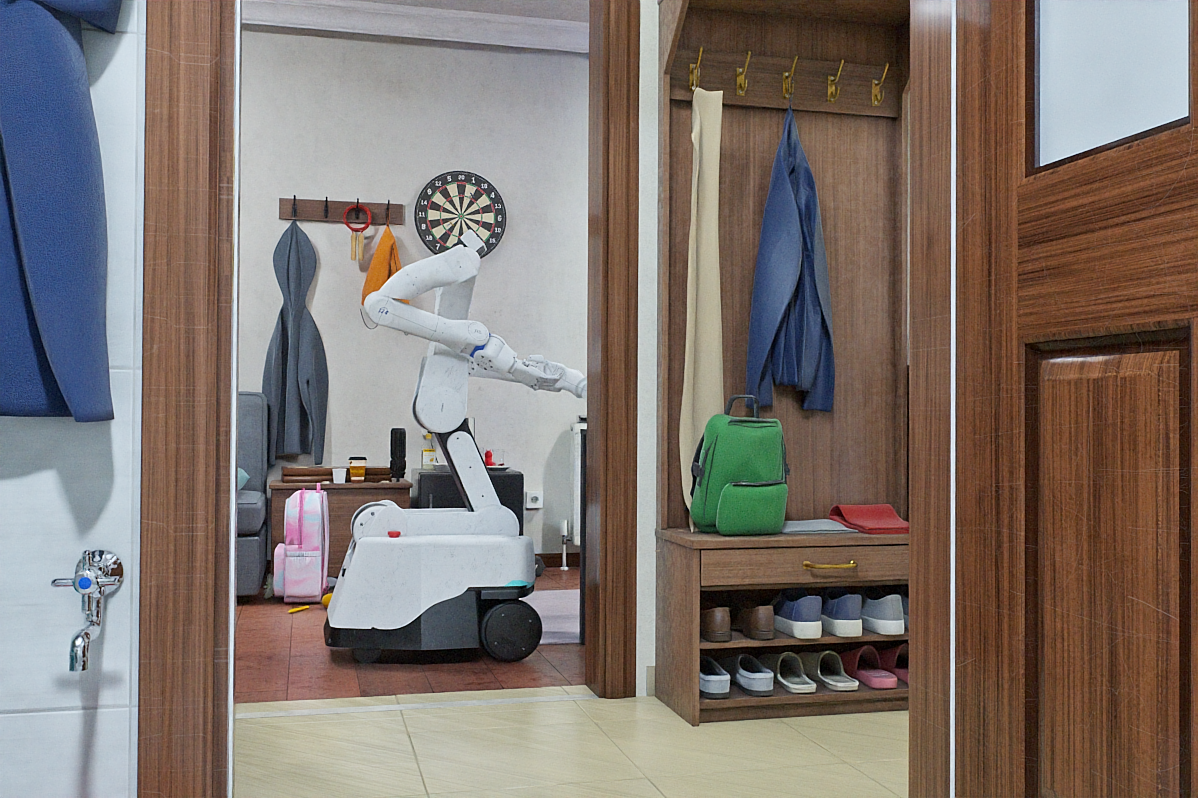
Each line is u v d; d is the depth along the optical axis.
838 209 3.213
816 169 3.198
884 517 3.095
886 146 3.252
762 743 2.639
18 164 1.258
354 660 3.514
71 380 1.263
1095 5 1.349
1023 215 1.450
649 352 3.100
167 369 1.364
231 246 1.394
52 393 1.299
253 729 2.733
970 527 1.559
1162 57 1.242
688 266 3.004
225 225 1.393
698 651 2.782
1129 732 1.257
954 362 1.665
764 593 3.151
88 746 1.348
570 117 5.800
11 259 1.286
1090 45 1.357
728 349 3.127
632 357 3.079
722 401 3.070
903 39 3.221
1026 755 1.444
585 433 3.738
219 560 1.386
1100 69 1.340
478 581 3.441
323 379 5.473
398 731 2.726
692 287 3.017
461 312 3.646
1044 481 1.406
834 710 2.901
